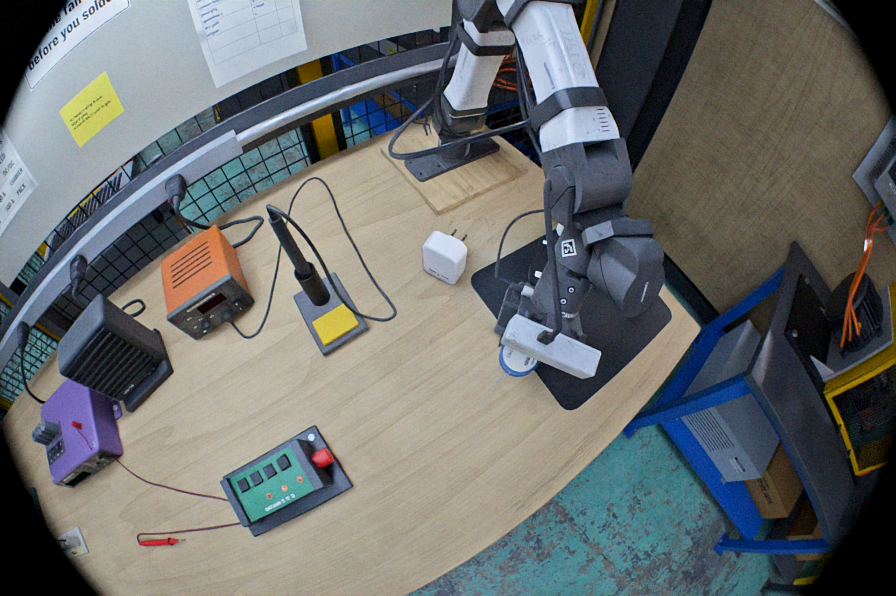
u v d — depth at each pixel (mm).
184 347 447
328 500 355
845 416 395
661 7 667
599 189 274
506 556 974
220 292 421
